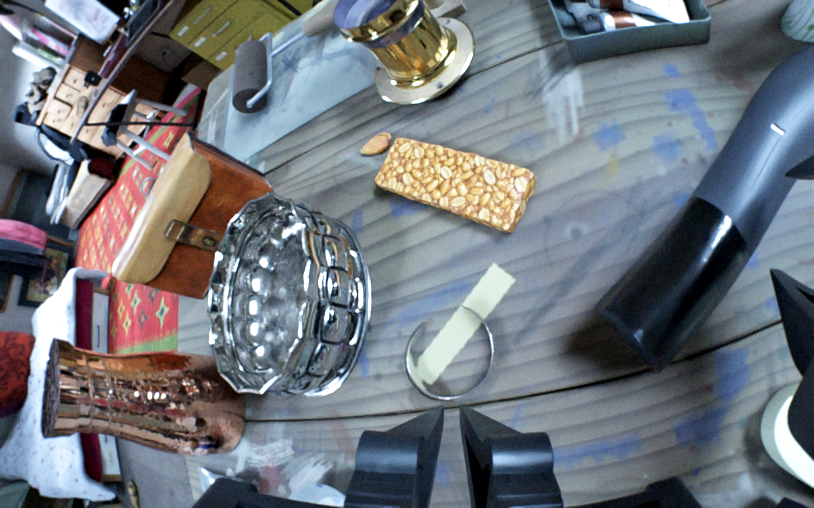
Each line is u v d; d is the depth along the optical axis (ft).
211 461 1.180
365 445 0.397
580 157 0.853
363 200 1.121
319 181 1.229
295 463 1.010
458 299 0.911
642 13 0.770
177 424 0.925
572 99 0.894
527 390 0.785
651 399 0.659
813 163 0.350
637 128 0.800
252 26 4.873
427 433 0.479
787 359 0.518
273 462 1.047
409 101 1.053
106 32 5.954
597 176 0.824
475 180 0.913
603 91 0.859
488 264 0.898
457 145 1.018
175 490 4.976
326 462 0.964
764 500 0.481
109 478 5.840
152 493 5.356
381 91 1.116
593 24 0.825
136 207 7.745
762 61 0.647
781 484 0.476
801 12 0.592
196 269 1.287
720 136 0.692
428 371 0.900
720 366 0.601
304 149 1.308
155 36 7.225
